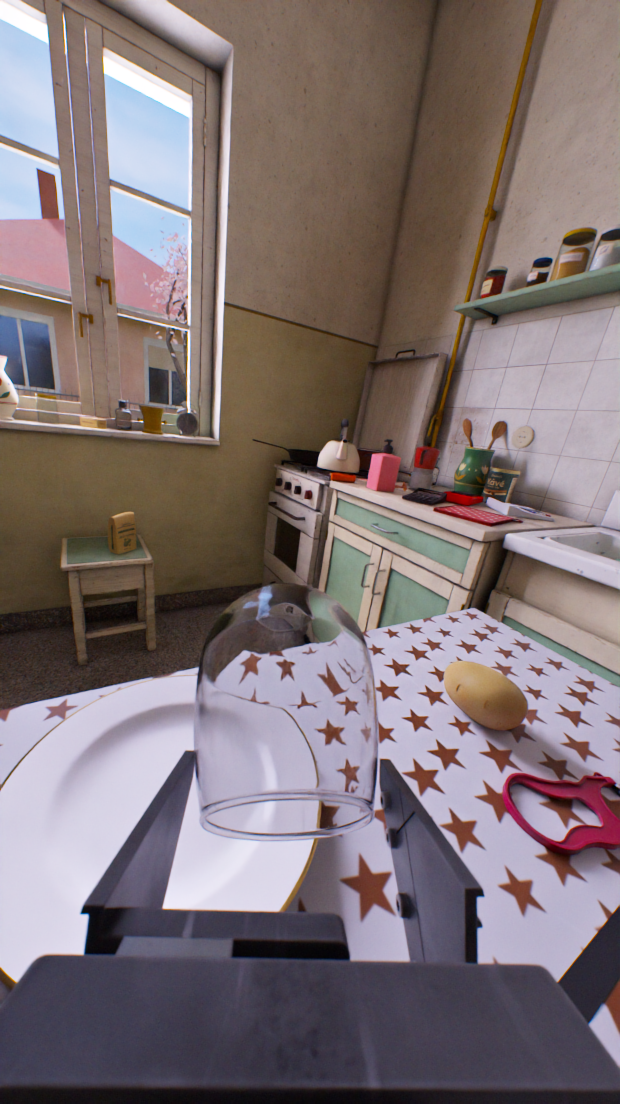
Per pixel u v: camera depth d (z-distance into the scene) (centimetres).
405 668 53.7
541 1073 5.2
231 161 138.7
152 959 6.5
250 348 166.7
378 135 160.2
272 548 193.4
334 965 6.5
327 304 176.5
